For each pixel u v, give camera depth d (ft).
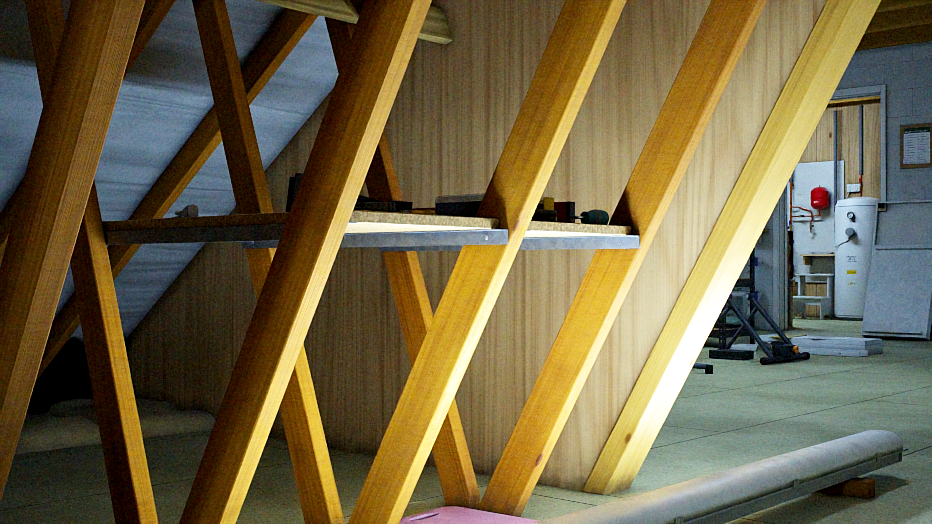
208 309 11.948
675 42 8.046
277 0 8.134
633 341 8.254
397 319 9.966
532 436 7.448
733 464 9.747
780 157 7.541
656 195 6.814
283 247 5.136
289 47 9.371
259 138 10.751
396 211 5.873
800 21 7.394
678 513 6.419
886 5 24.720
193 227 5.835
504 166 5.940
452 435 7.945
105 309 6.260
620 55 8.370
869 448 8.619
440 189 9.626
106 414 6.182
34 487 8.603
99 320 6.248
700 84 6.616
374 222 5.235
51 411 12.253
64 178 3.902
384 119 4.820
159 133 9.997
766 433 11.611
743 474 7.214
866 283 37.715
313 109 10.761
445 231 6.122
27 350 4.157
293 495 8.339
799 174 41.169
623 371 8.311
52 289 4.096
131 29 3.782
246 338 5.318
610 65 8.431
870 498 8.313
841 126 40.162
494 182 5.987
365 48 4.774
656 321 8.121
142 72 9.197
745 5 6.423
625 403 8.294
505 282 9.109
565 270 8.693
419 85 9.819
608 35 5.597
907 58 29.050
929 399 14.749
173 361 12.390
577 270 8.614
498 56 9.196
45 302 4.104
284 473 9.234
